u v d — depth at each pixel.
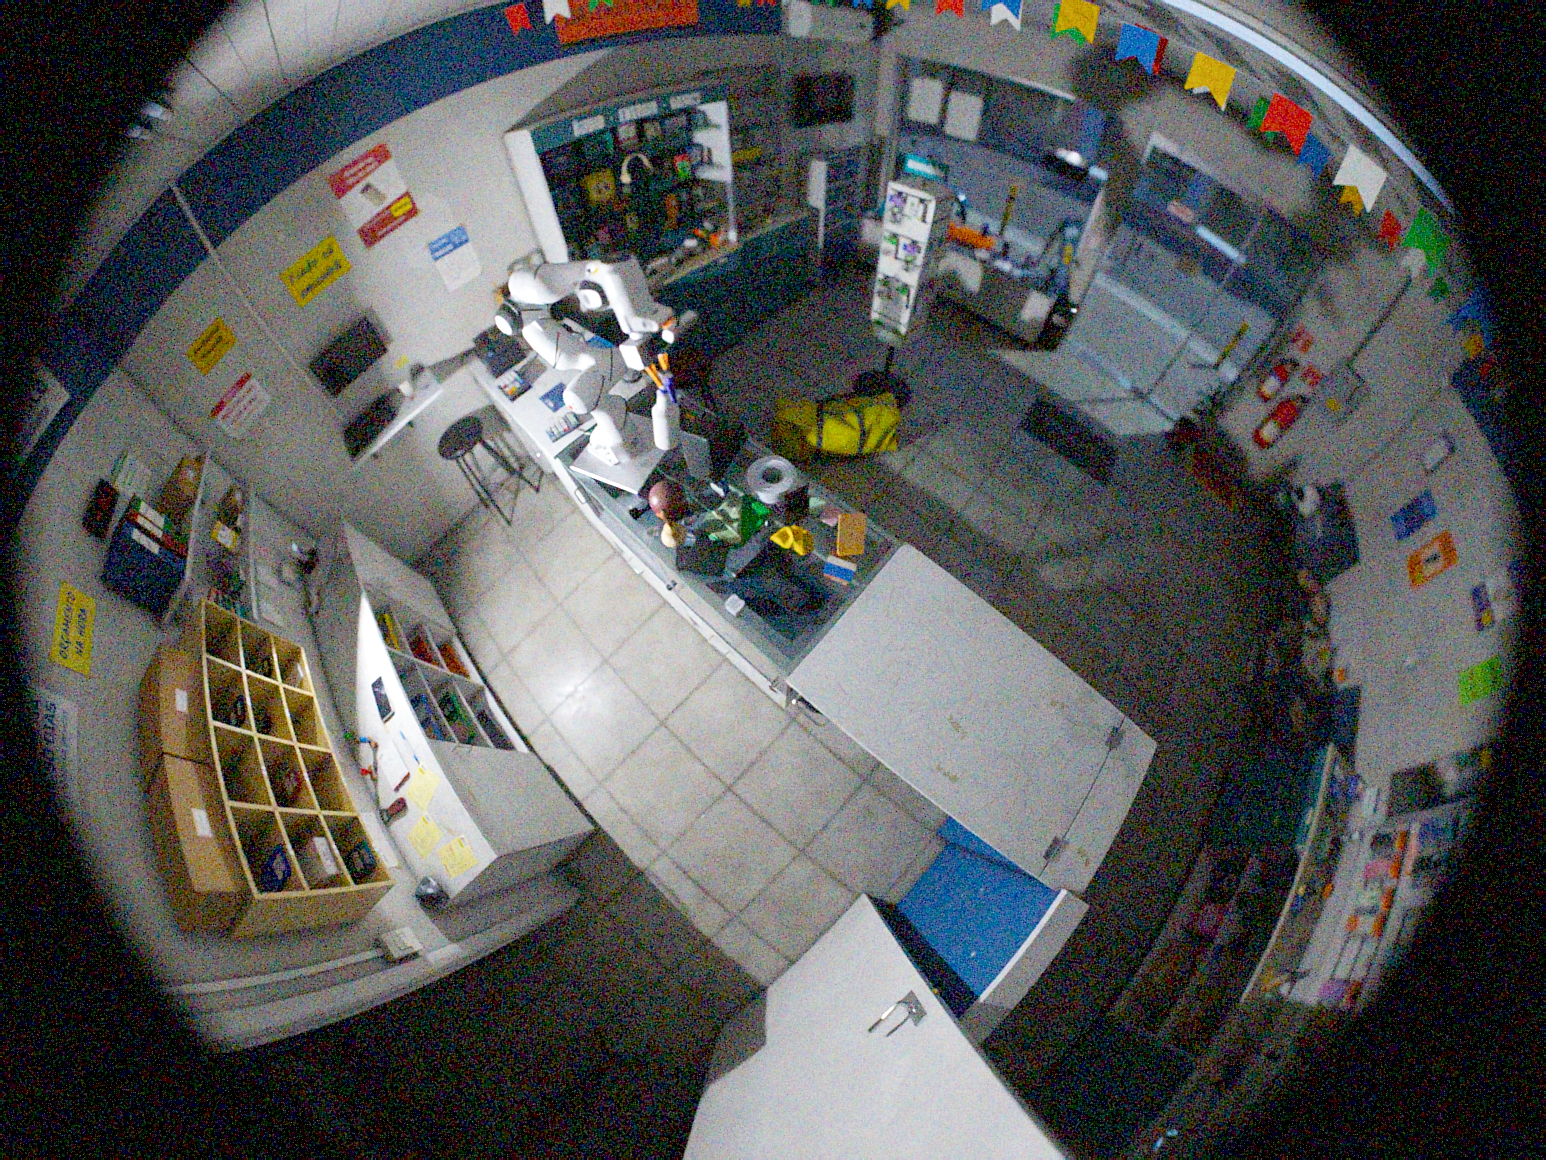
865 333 3.323
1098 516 2.452
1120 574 2.247
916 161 1.579
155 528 0.418
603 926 1.477
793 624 1.221
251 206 0.581
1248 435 2.282
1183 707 1.805
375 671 1.190
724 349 3.242
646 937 1.462
